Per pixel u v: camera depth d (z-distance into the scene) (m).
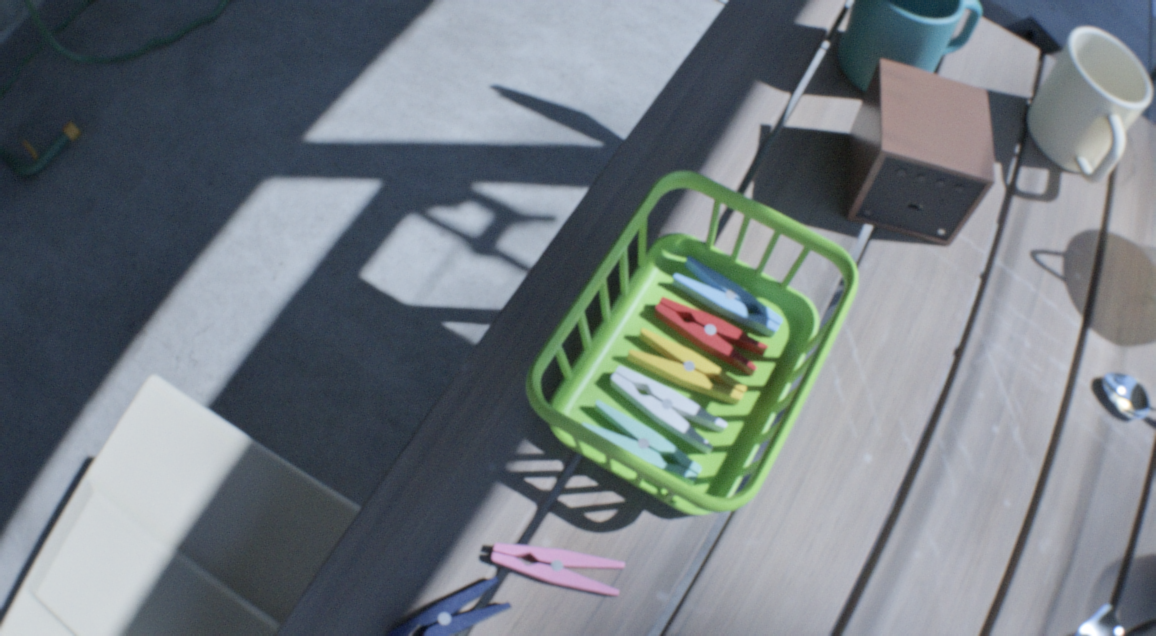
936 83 0.487
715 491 0.456
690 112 0.578
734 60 0.601
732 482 0.447
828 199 0.545
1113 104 0.475
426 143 1.474
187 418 0.765
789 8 0.628
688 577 1.136
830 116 0.577
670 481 0.388
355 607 0.434
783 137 0.568
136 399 0.774
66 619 0.664
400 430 1.240
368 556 0.446
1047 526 0.440
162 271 1.371
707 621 0.428
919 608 0.424
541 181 1.432
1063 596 0.419
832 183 0.551
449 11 1.628
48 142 1.525
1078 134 0.520
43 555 0.698
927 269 0.520
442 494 0.462
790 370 0.479
